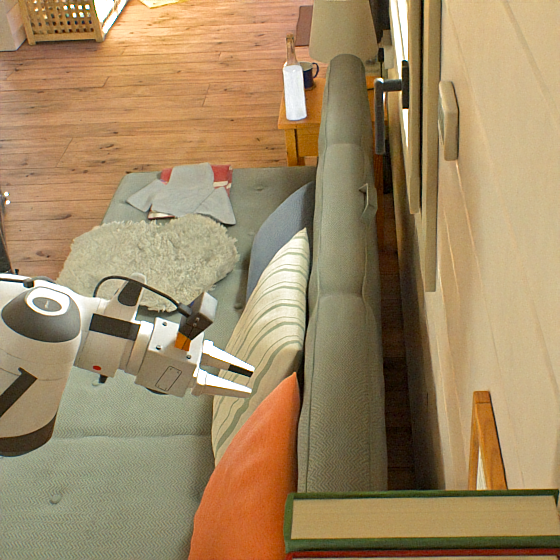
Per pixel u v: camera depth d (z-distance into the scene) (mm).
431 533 418
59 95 4625
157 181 2845
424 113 1258
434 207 1291
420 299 1832
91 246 2506
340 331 1573
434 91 1185
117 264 2389
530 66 542
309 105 3040
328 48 2819
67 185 3793
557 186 473
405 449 2420
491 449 715
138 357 1031
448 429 1231
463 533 417
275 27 5316
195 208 2676
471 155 854
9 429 925
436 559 412
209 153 3972
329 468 1308
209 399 1999
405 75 1294
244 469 1417
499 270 691
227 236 2481
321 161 2172
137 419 1964
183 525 1711
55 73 4888
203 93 4541
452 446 1170
